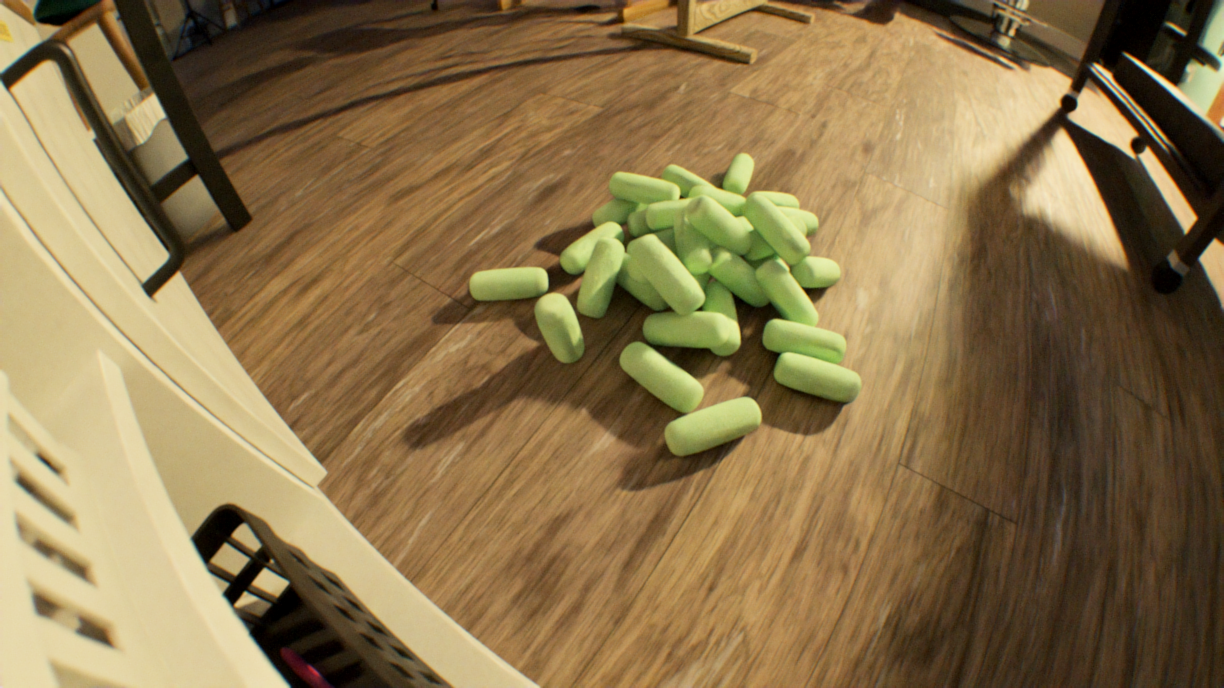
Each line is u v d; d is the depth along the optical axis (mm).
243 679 67
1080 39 1820
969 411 424
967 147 789
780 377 434
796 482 390
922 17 1622
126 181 141
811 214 566
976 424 414
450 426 427
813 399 441
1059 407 418
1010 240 604
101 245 133
